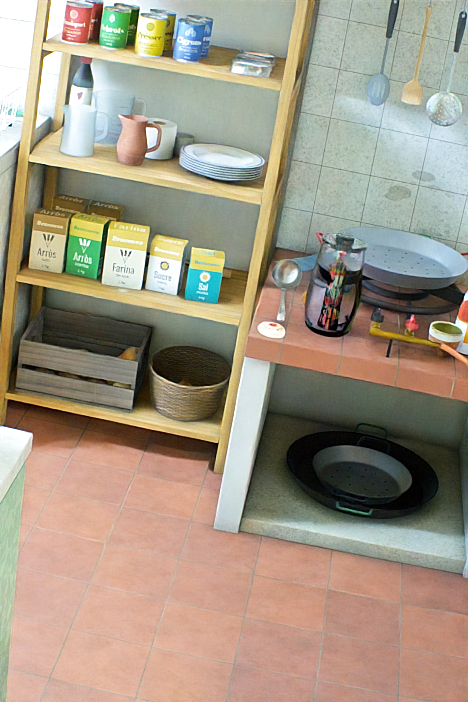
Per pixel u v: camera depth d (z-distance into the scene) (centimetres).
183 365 392.4
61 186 386.0
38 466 357.9
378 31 354.4
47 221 355.5
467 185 368.6
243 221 382.9
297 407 404.6
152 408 377.1
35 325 379.9
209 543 335.7
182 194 382.1
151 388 375.2
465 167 366.6
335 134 368.0
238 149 359.7
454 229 374.3
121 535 332.1
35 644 282.7
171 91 370.1
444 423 400.1
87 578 311.1
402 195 372.4
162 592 311.1
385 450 387.2
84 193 385.9
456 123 361.8
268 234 379.1
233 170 343.1
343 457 380.7
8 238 356.1
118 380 368.0
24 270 359.4
